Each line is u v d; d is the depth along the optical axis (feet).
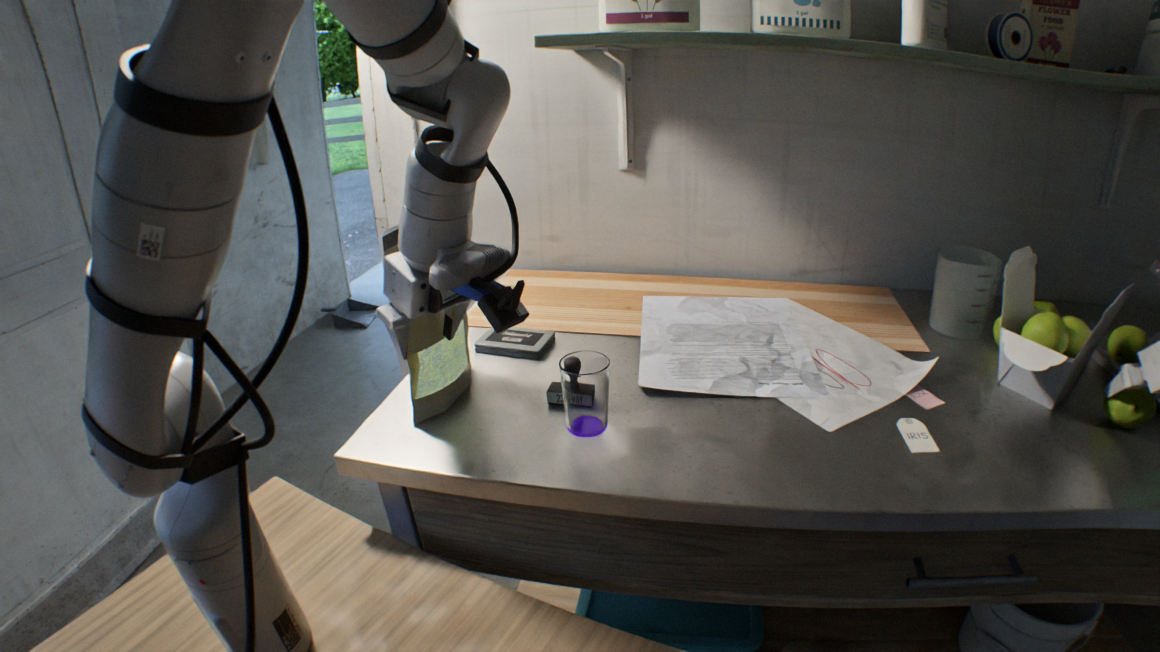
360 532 2.224
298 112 9.599
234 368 1.093
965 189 3.237
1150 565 1.757
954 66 2.566
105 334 0.960
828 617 3.819
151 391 1.039
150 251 0.872
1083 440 1.948
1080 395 2.253
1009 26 2.352
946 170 3.221
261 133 8.468
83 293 4.343
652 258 3.878
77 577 4.145
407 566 2.064
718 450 2.140
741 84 3.300
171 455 1.153
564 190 3.803
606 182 3.726
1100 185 2.973
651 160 3.609
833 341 2.880
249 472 6.530
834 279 3.678
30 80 3.634
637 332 3.061
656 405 2.440
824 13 2.543
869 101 3.169
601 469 2.069
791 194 3.514
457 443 2.231
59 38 3.796
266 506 2.338
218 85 0.778
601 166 3.688
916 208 3.366
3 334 3.608
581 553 2.242
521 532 2.257
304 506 2.353
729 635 3.231
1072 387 2.268
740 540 2.060
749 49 3.087
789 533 2.005
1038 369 2.055
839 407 2.342
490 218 3.987
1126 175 2.900
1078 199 3.051
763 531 2.022
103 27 4.266
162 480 1.174
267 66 0.849
